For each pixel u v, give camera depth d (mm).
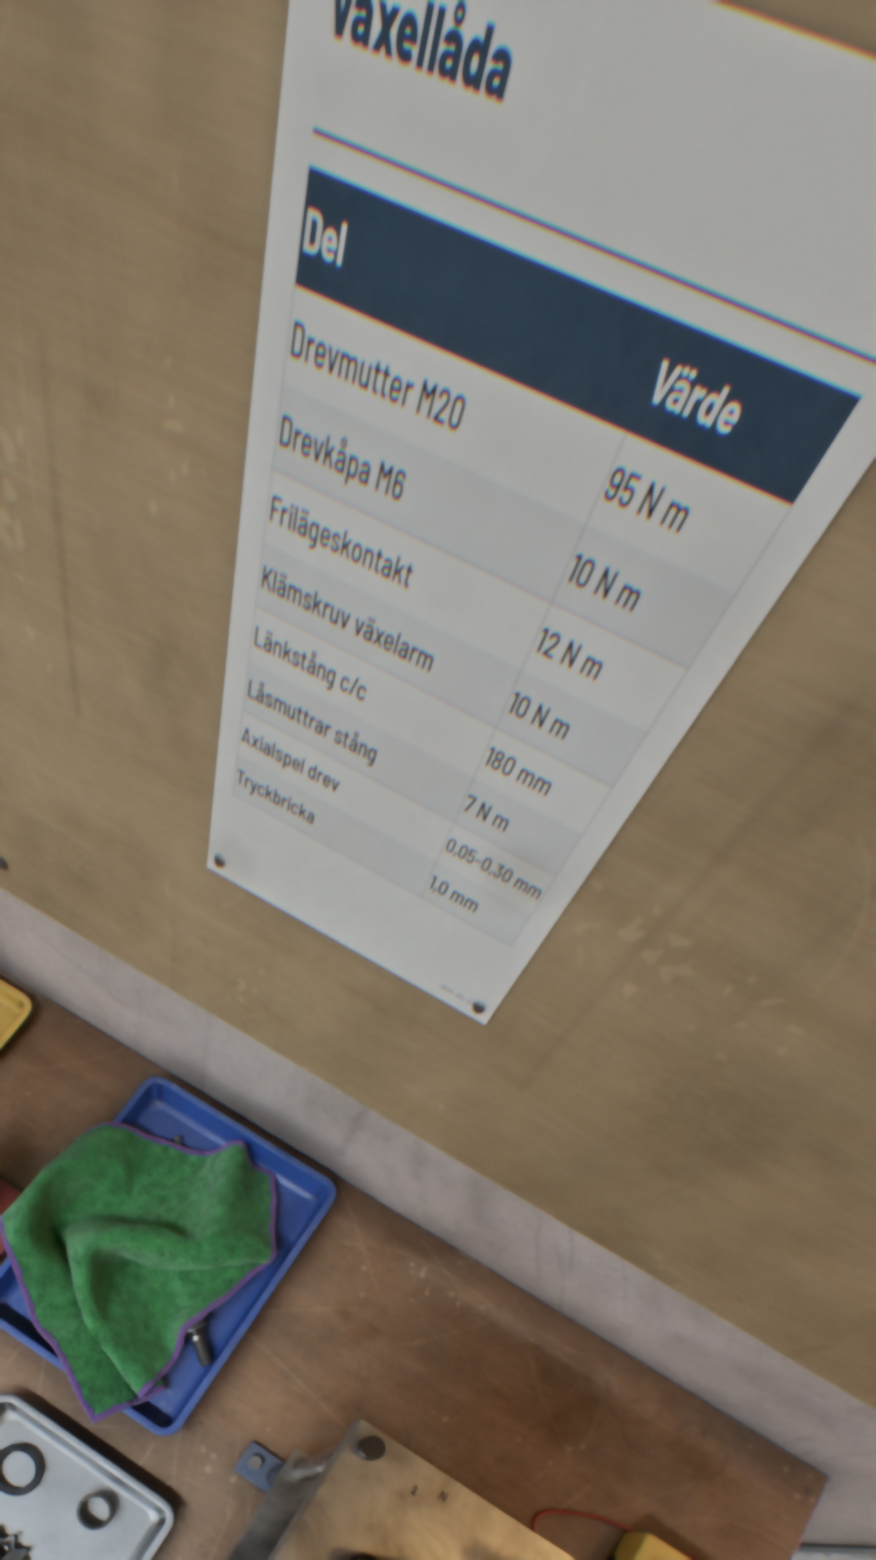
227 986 565
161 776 443
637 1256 546
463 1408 674
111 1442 666
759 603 247
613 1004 395
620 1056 418
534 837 348
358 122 215
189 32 220
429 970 444
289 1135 717
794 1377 580
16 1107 740
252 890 472
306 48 210
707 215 196
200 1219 670
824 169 182
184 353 280
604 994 393
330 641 330
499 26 191
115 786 469
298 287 249
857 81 172
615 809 319
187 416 295
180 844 477
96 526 349
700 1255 508
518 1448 666
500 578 279
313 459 283
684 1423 672
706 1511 654
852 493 219
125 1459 662
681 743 289
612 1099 445
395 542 289
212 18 216
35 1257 636
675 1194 477
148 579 355
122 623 380
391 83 207
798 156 183
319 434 276
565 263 215
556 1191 539
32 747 482
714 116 185
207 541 327
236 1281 672
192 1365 679
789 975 334
